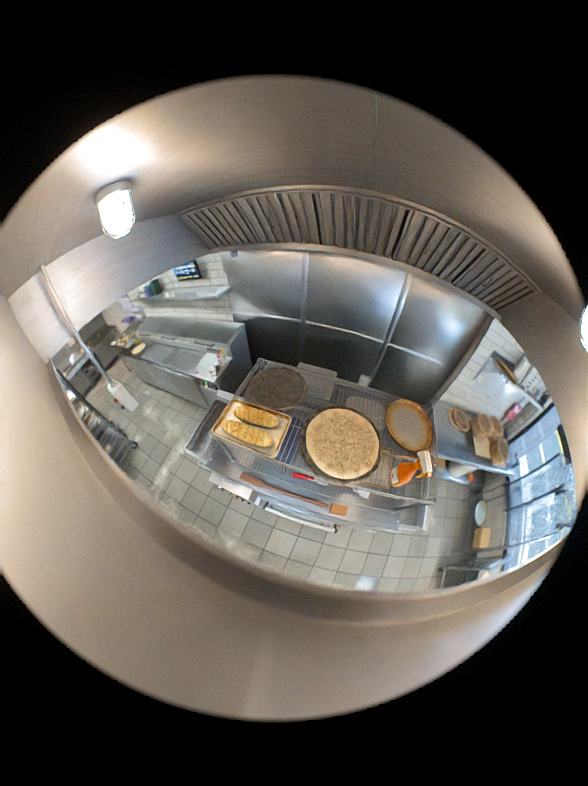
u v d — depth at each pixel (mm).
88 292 539
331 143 111
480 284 515
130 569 58
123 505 139
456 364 1333
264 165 266
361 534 1609
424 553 1244
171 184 264
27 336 268
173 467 2224
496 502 981
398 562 1275
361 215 589
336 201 548
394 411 788
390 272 1102
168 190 307
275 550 1590
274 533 1718
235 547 1613
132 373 3540
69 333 520
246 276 1666
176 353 2328
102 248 474
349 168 231
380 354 1764
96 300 610
